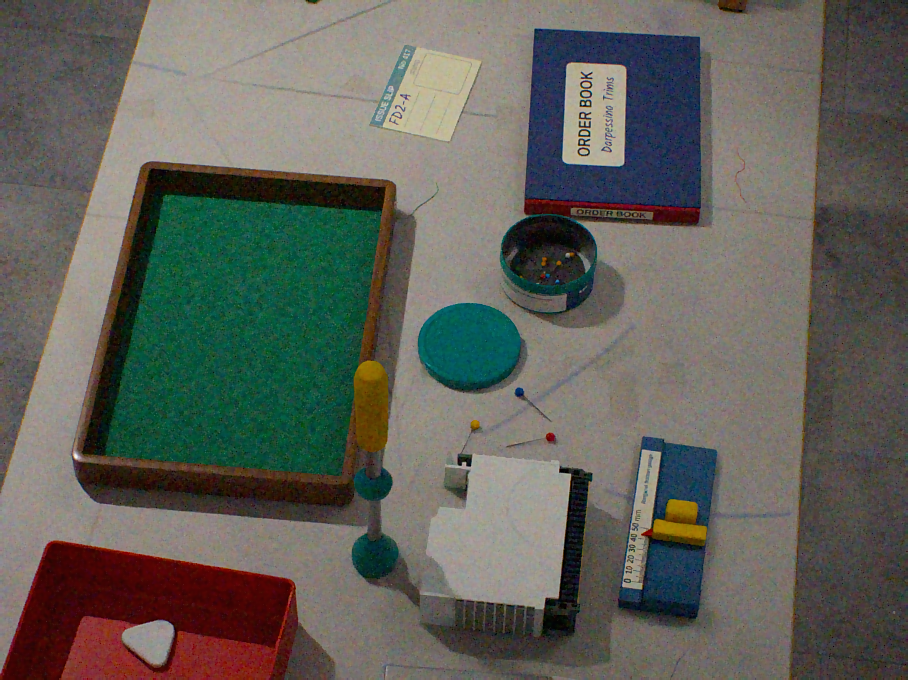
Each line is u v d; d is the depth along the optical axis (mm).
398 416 1837
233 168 1953
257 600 1708
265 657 1700
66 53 3355
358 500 1788
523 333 1888
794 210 1970
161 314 1889
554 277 1910
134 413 1829
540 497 1741
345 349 1868
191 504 1785
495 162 2002
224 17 2109
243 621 1718
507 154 2008
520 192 1981
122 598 1730
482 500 1739
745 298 1911
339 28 2101
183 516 1778
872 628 2775
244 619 1719
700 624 1722
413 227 1957
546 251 1928
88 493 1791
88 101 3297
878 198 3191
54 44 3366
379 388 1566
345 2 2121
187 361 1860
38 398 1846
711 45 2089
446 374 1850
